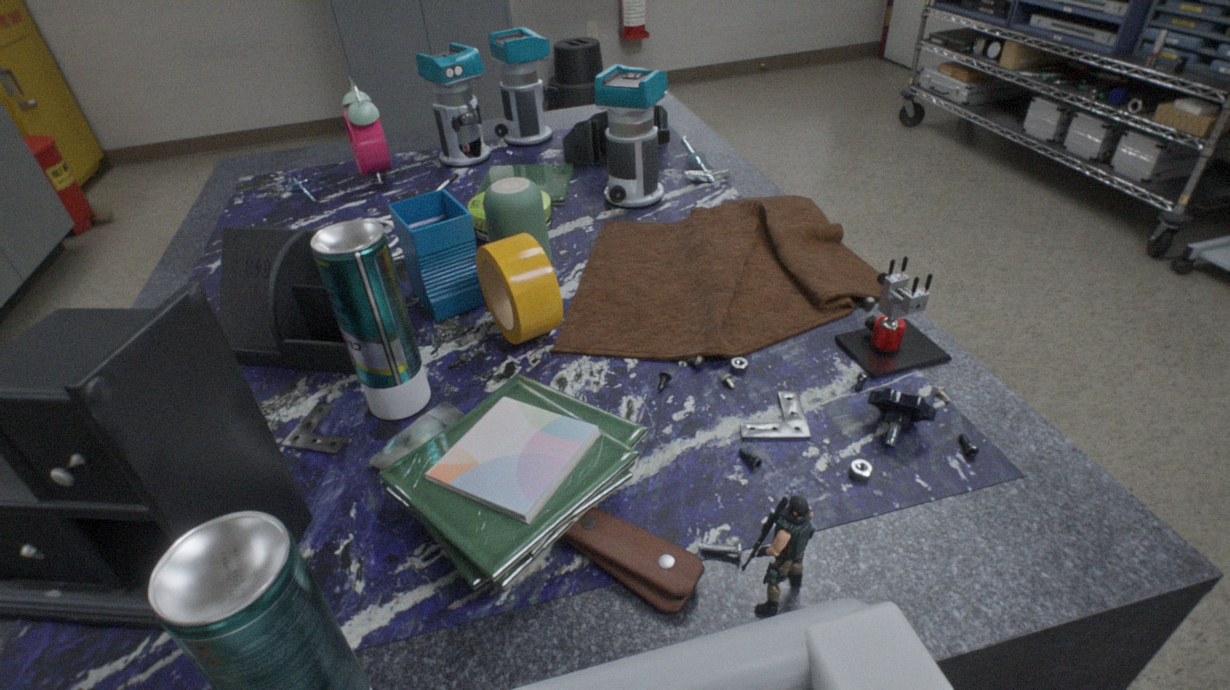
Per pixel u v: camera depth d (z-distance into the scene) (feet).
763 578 1.499
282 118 12.929
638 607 1.566
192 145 12.811
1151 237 7.735
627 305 2.555
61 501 1.437
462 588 1.635
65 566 1.602
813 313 2.431
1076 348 6.589
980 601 1.521
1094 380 6.209
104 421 1.177
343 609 1.611
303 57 12.421
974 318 7.090
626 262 2.815
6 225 8.373
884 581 1.577
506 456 1.711
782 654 1.020
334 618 1.182
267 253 2.435
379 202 3.515
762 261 2.747
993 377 2.117
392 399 2.083
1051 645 1.528
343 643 1.197
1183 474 5.284
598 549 1.622
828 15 14.345
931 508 1.734
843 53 14.907
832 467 1.862
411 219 2.603
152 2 11.406
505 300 2.488
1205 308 6.959
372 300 1.879
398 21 11.133
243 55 12.173
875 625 1.038
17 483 1.490
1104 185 9.329
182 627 0.941
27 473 1.387
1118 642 1.624
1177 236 8.126
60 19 11.238
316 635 1.093
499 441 1.760
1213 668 4.102
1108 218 8.588
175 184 11.756
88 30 11.415
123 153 12.606
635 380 2.219
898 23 14.212
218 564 1.050
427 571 1.681
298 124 13.049
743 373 2.210
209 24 11.779
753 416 2.045
